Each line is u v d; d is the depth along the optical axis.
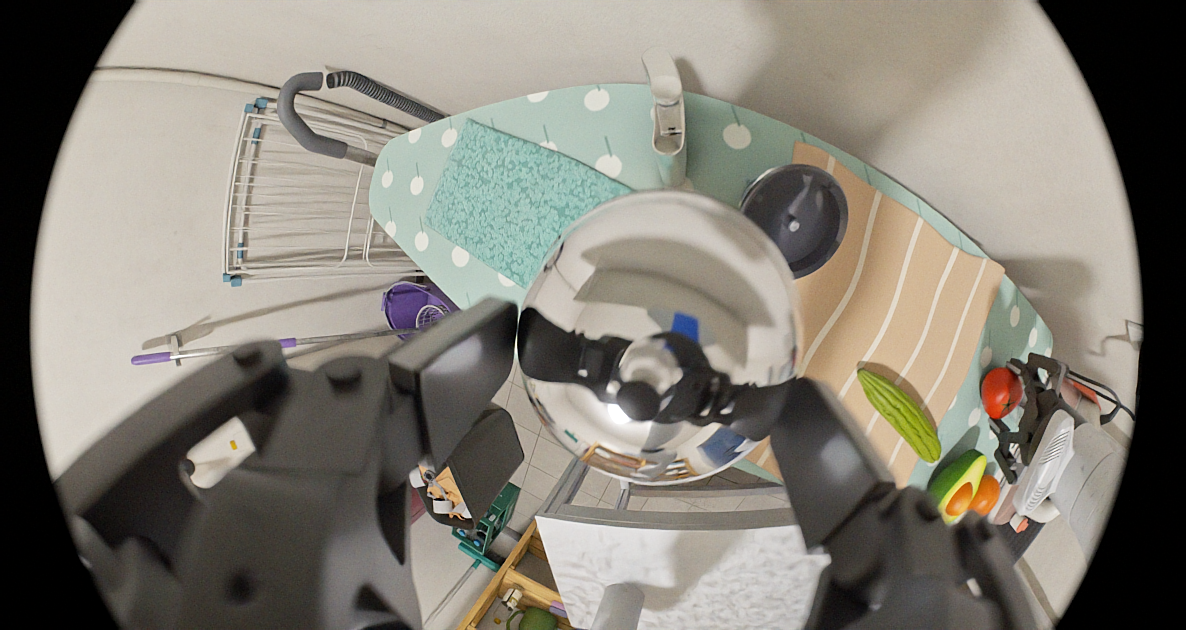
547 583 1.407
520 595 1.076
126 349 0.234
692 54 0.240
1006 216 0.125
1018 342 0.152
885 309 0.230
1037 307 0.156
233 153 0.433
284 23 0.182
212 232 0.474
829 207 0.193
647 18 0.204
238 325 0.651
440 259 0.378
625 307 0.057
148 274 0.289
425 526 1.475
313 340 0.793
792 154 0.235
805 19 0.125
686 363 0.055
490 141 0.322
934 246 0.195
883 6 0.069
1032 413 0.089
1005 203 0.115
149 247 0.274
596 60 0.313
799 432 0.060
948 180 0.172
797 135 0.229
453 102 0.610
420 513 1.446
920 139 0.159
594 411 0.062
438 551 1.361
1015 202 0.100
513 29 0.270
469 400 0.058
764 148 0.243
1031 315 0.135
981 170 0.118
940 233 0.190
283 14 0.159
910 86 0.115
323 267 0.856
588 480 1.428
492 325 0.061
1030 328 0.138
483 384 0.064
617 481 1.380
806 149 0.228
